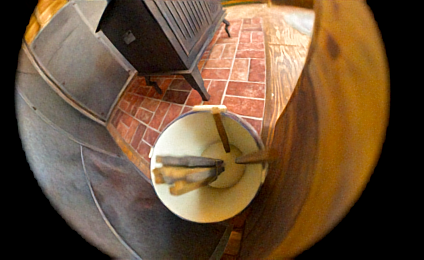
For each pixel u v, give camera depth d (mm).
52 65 257
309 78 113
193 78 455
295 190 66
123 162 407
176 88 732
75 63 498
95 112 734
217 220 108
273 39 674
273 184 155
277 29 732
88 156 222
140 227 84
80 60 542
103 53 755
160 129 584
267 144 355
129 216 104
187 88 691
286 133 197
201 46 471
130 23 275
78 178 90
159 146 262
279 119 300
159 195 169
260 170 150
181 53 363
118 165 343
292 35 626
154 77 941
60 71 356
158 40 320
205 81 666
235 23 1020
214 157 395
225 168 354
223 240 95
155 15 240
